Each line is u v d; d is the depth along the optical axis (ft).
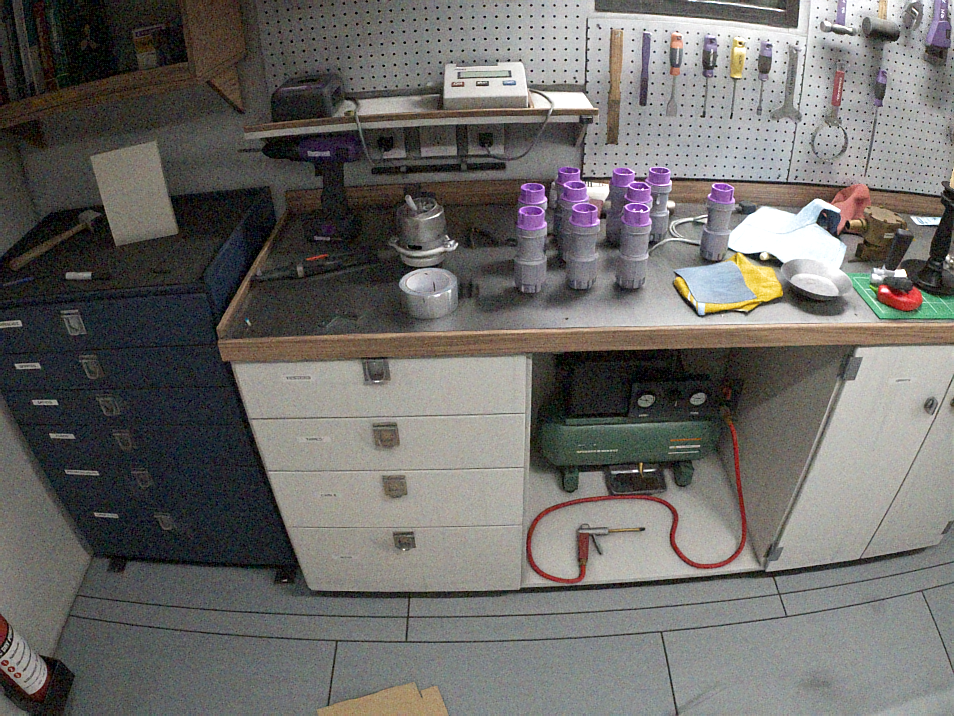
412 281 3.967
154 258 4.315
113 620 5.333
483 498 4.609
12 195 4.764
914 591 5.190
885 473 4.558
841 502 4.744
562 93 4.613
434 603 5.580
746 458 5.729
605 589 5.622
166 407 4.512
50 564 5.182
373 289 4.150
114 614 5.389
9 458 4.747
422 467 4.417
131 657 5.028
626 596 5.546
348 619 5.452
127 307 3.988
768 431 5.232
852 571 5.499
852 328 3.671
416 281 3.993
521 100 4.097
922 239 4.697
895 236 3.821
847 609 5.166
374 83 4.586
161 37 3.800
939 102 4.439
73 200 5.115
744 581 5.564
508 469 4.432
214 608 5.515
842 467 4.492
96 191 5.079
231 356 3.793
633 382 5.292
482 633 5.317
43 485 5.229
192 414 4.550
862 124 4.652
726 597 5.445
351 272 4.348
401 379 3.958
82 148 4.827
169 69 3.566
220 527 5.338
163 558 5.661
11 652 3.850
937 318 3.702
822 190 5.048
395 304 3.990
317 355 3.791
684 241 4.372
